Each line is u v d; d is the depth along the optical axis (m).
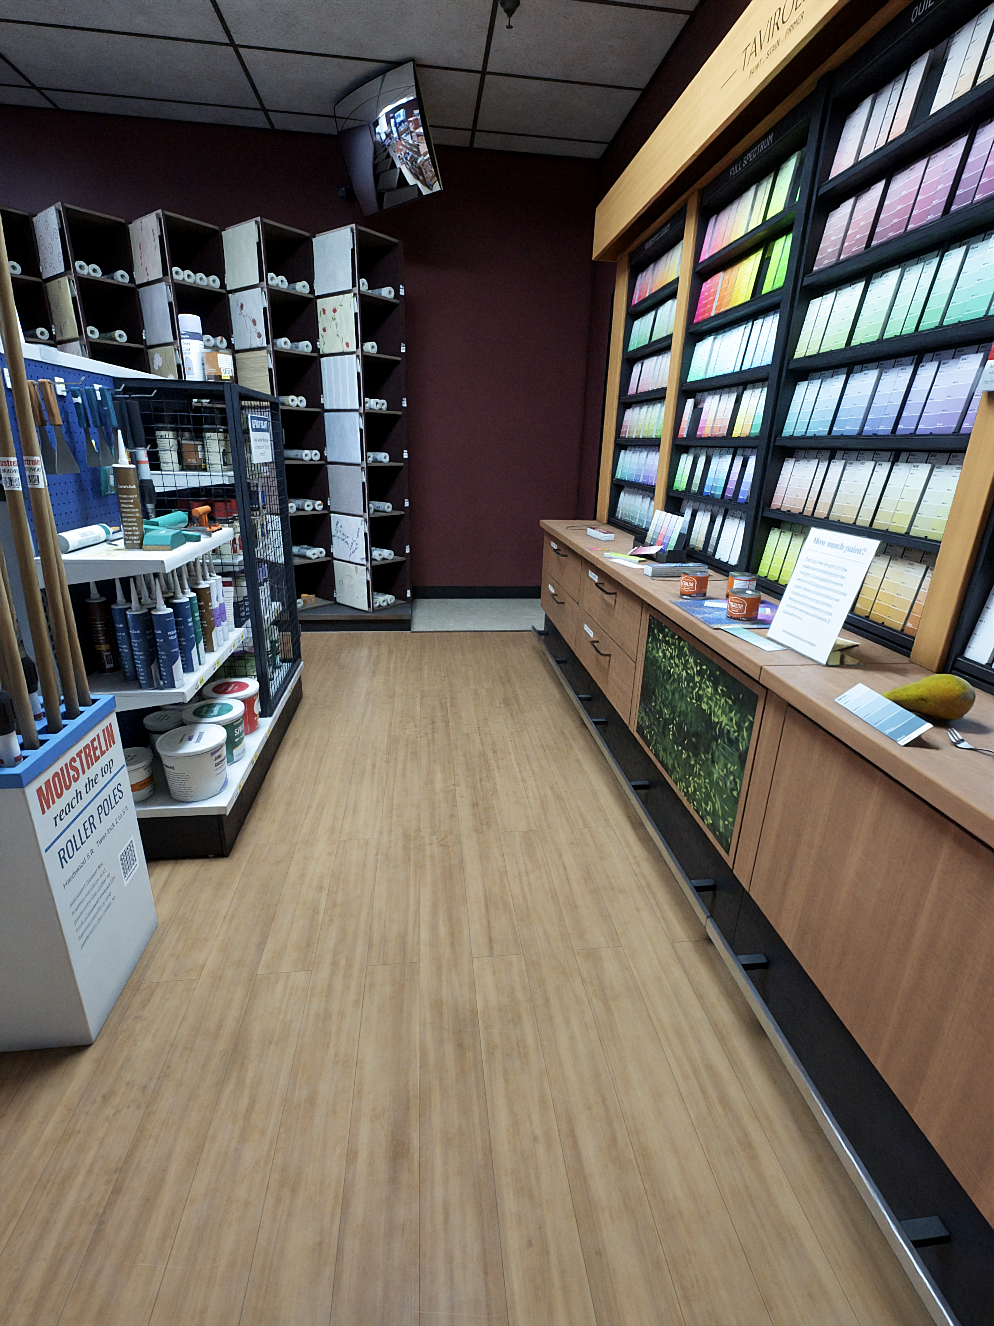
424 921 1.578
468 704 2.894
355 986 1.384
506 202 3.987
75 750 1.186
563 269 4.160
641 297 2.818
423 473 4.499
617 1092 1.174
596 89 3.184
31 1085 1.155
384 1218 0.973
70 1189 0.998
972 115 1.141
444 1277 0.907
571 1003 1.359
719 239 2.075
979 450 1.078
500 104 3.352
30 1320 0.850
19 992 1.170
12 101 3.476
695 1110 1.147
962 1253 0.828
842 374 1.543
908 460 1.338
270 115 3.541
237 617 2.152
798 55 1.732
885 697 0.970
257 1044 1.246
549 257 4.125
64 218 3.063
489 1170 1.042
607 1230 0.967
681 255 2.399
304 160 3.780
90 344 3.390
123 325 3.553
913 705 0.953
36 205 3.693
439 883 1.716
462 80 3.141
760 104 1.982
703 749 1.508
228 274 3.388
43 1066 1.190
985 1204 0.758
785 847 1.170
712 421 2.146
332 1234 0.952
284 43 2.889
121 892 1.356
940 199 1.199
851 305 1.453
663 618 1.749
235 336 3.500
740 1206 1.003
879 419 1.369
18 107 3.531
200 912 1.585
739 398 2.036
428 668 3.337
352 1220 0.970
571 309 4.250
